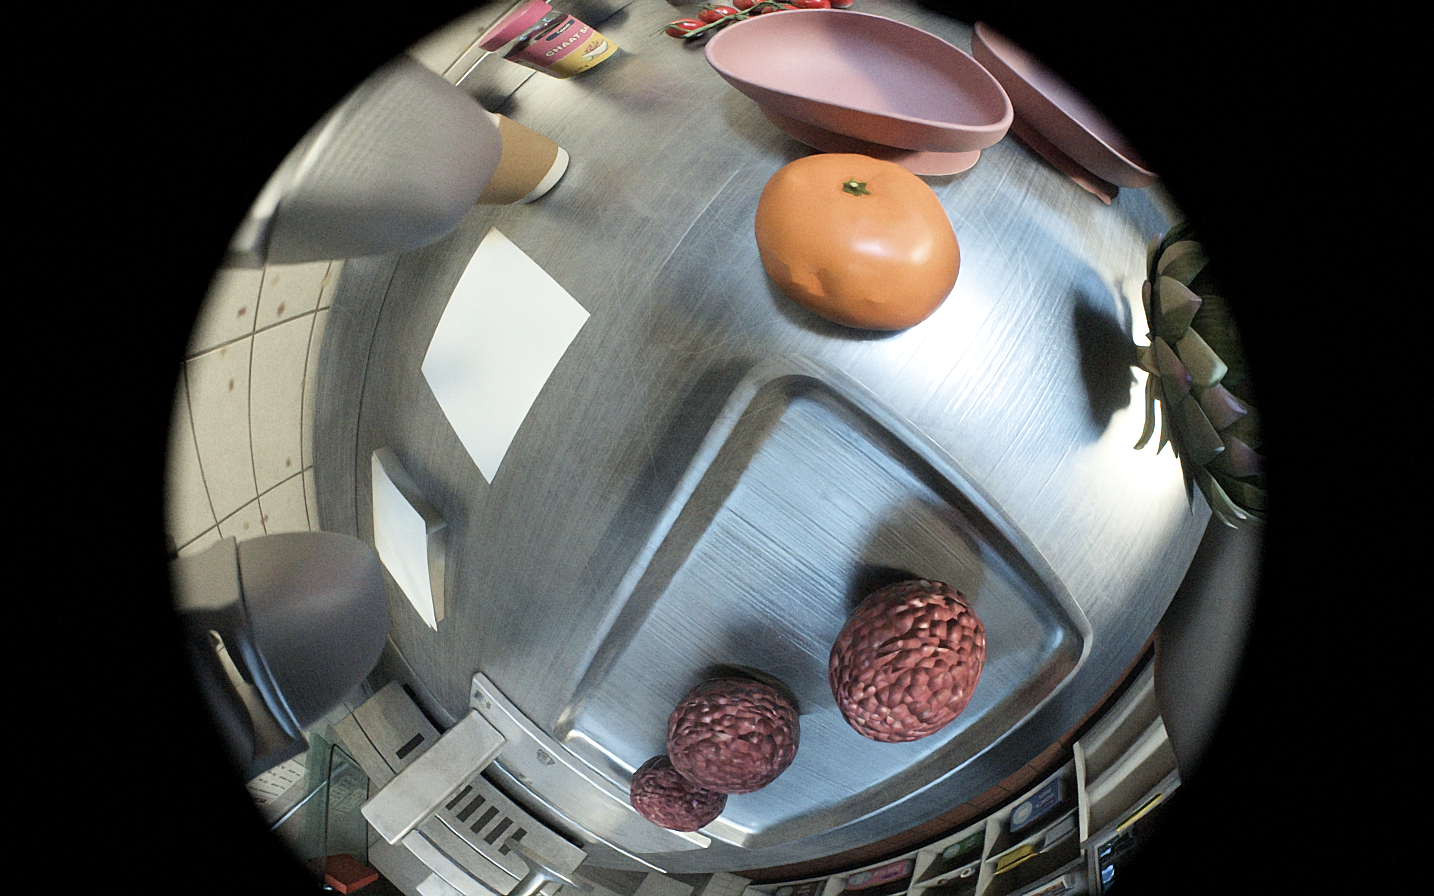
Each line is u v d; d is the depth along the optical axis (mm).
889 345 131
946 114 60
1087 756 687
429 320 207
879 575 154
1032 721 145
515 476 211
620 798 284
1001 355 114
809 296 103
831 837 233
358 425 299
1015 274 98
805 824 216
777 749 150
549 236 159
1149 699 434
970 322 115
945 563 143
